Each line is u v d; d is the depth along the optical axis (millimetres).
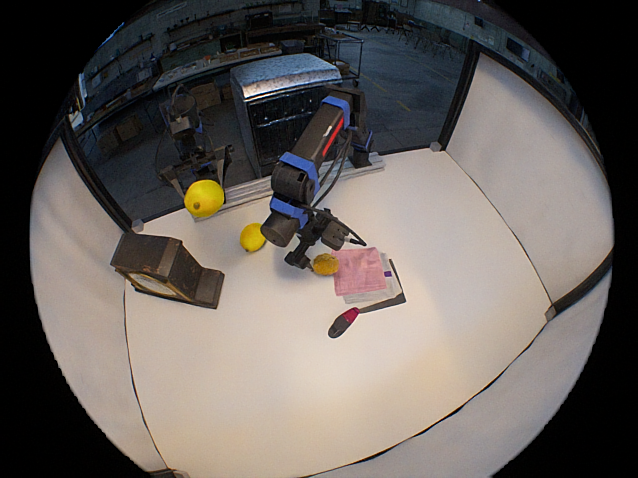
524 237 720
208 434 420
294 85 1407
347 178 879
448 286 658
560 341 339
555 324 478
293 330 592
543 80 4151
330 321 607
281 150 1836
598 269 315
